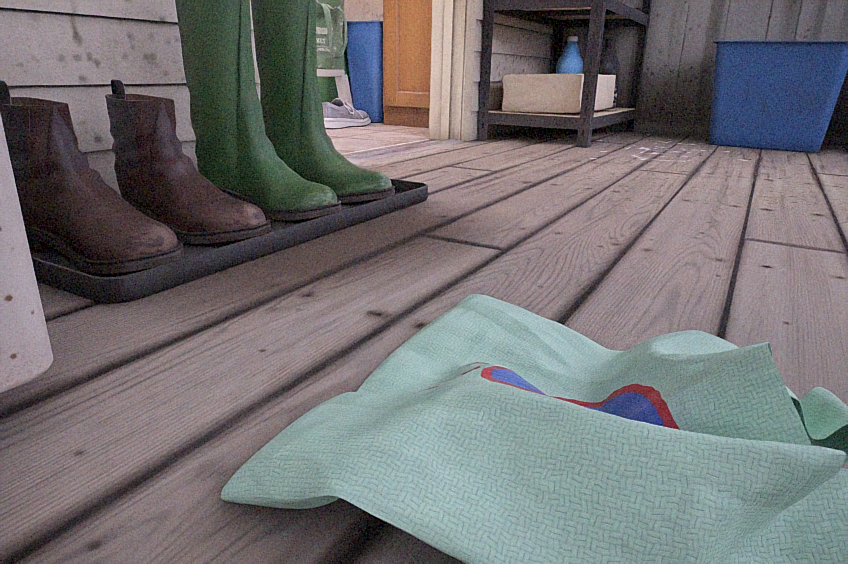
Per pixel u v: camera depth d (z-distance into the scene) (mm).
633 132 2564
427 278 687
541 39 2549
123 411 409
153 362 478
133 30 952
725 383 318
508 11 2168
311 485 279
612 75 2315
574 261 762
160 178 813
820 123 1951
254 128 946
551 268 732
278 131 1088
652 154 1843
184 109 1062
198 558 287
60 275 612
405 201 1026
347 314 581
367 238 841
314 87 1065
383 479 271
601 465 271
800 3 2198
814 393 386
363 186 1026
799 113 1970
